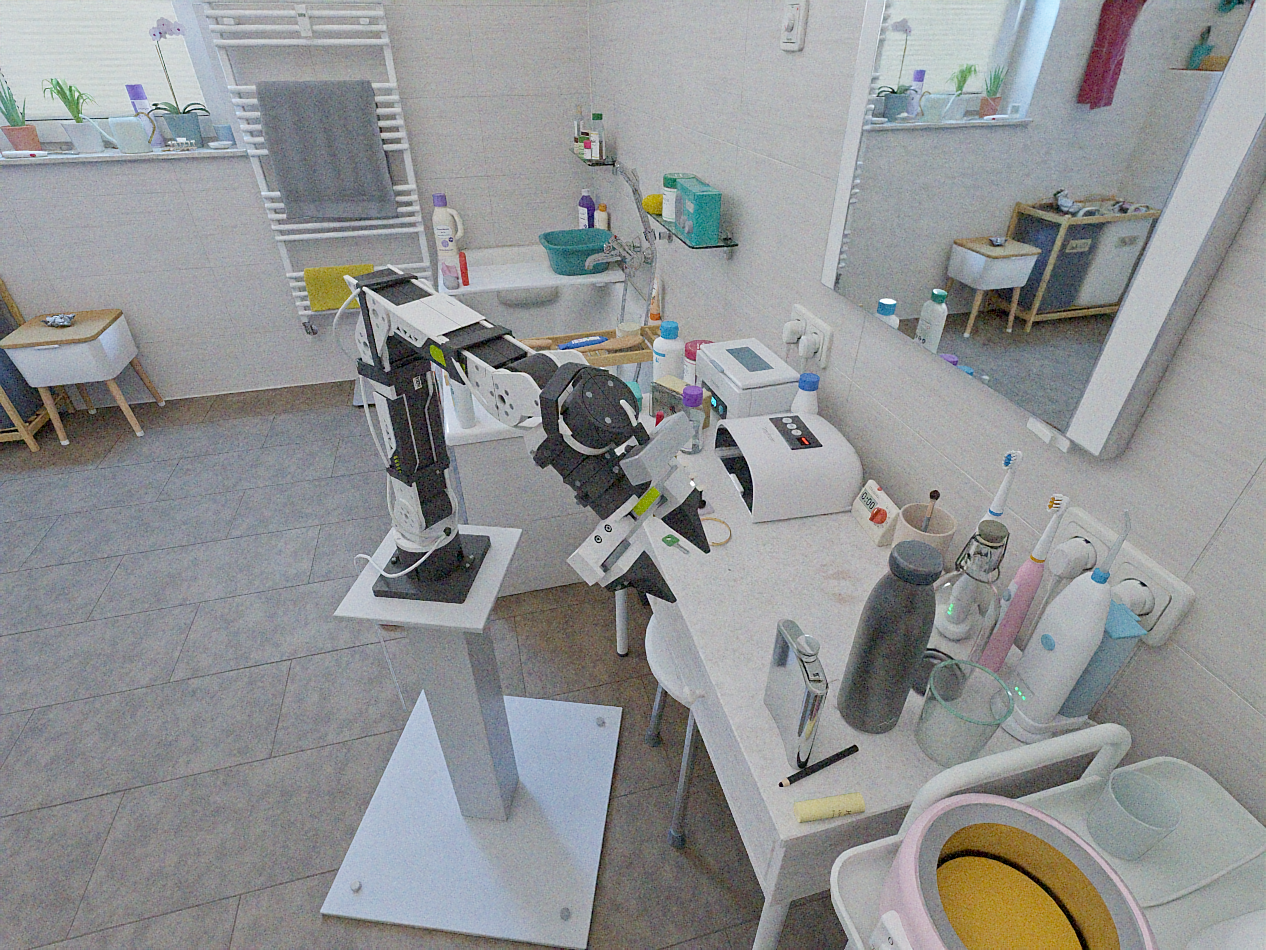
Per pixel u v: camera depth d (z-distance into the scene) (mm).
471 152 2737
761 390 1158
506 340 669
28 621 1851
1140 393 624
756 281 1457
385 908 1228
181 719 1584
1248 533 570
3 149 2513
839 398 1192
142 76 2495
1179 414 612
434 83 2570
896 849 561
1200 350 586
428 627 930
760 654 787
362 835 1340
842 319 1143
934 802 527
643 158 2152
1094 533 708
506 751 1324
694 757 1202
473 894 1247
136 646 1774
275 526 2205
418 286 733
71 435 2714
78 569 2031
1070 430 694
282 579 1990
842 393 1179
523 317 2959
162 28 2333
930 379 943
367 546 2117
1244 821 570
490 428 1602
